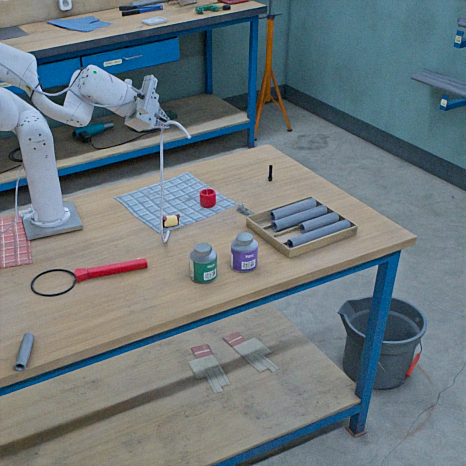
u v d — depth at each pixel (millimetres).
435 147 3745
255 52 3935
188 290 1656
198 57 4500
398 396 2429
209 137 4135
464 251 3165
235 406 2199
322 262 1714
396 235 1794
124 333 1534
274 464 2217
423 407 2377
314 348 2406
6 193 4033
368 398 2188
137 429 2147
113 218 1986
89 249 1851
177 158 4269
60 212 1942
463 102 3259
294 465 2207
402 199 3618
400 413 2361
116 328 1552
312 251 1760
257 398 2221
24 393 2323
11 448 2120
